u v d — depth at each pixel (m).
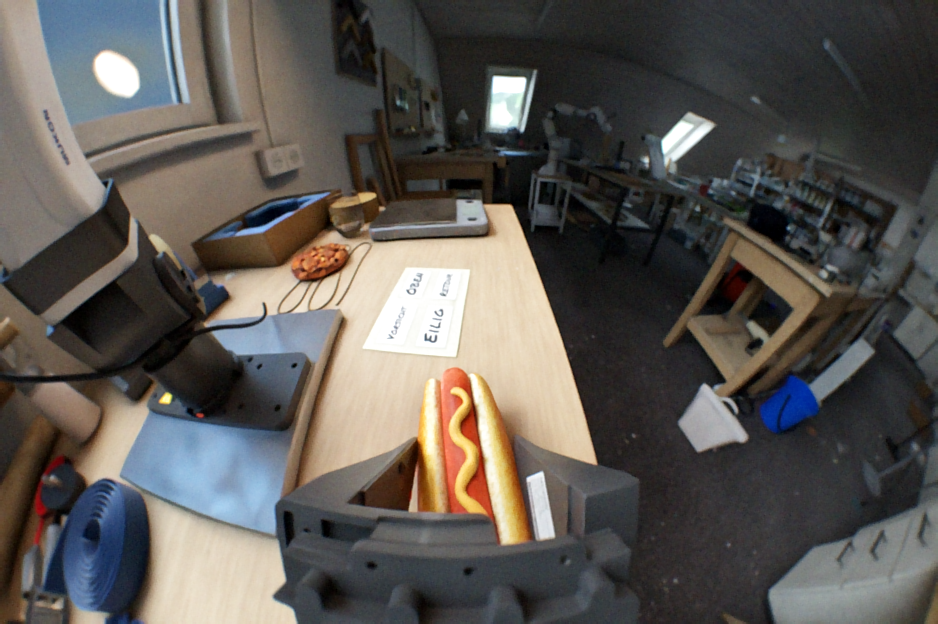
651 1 0.892
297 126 0.596
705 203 2.159
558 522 0.057
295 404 0.139
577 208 3.567
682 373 1.096
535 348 0.214
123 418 0.083
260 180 0.498
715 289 1.801
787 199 2.060
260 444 0.112
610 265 2.079
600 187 4.502
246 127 0.377
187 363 0.095
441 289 0.283
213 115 0.338
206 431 0.106
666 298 1.675
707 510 0.524
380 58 1.056
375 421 0.153
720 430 0.669
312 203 0.410
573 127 3.866
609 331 1.393
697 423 0.774
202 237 0.316
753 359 0.652
